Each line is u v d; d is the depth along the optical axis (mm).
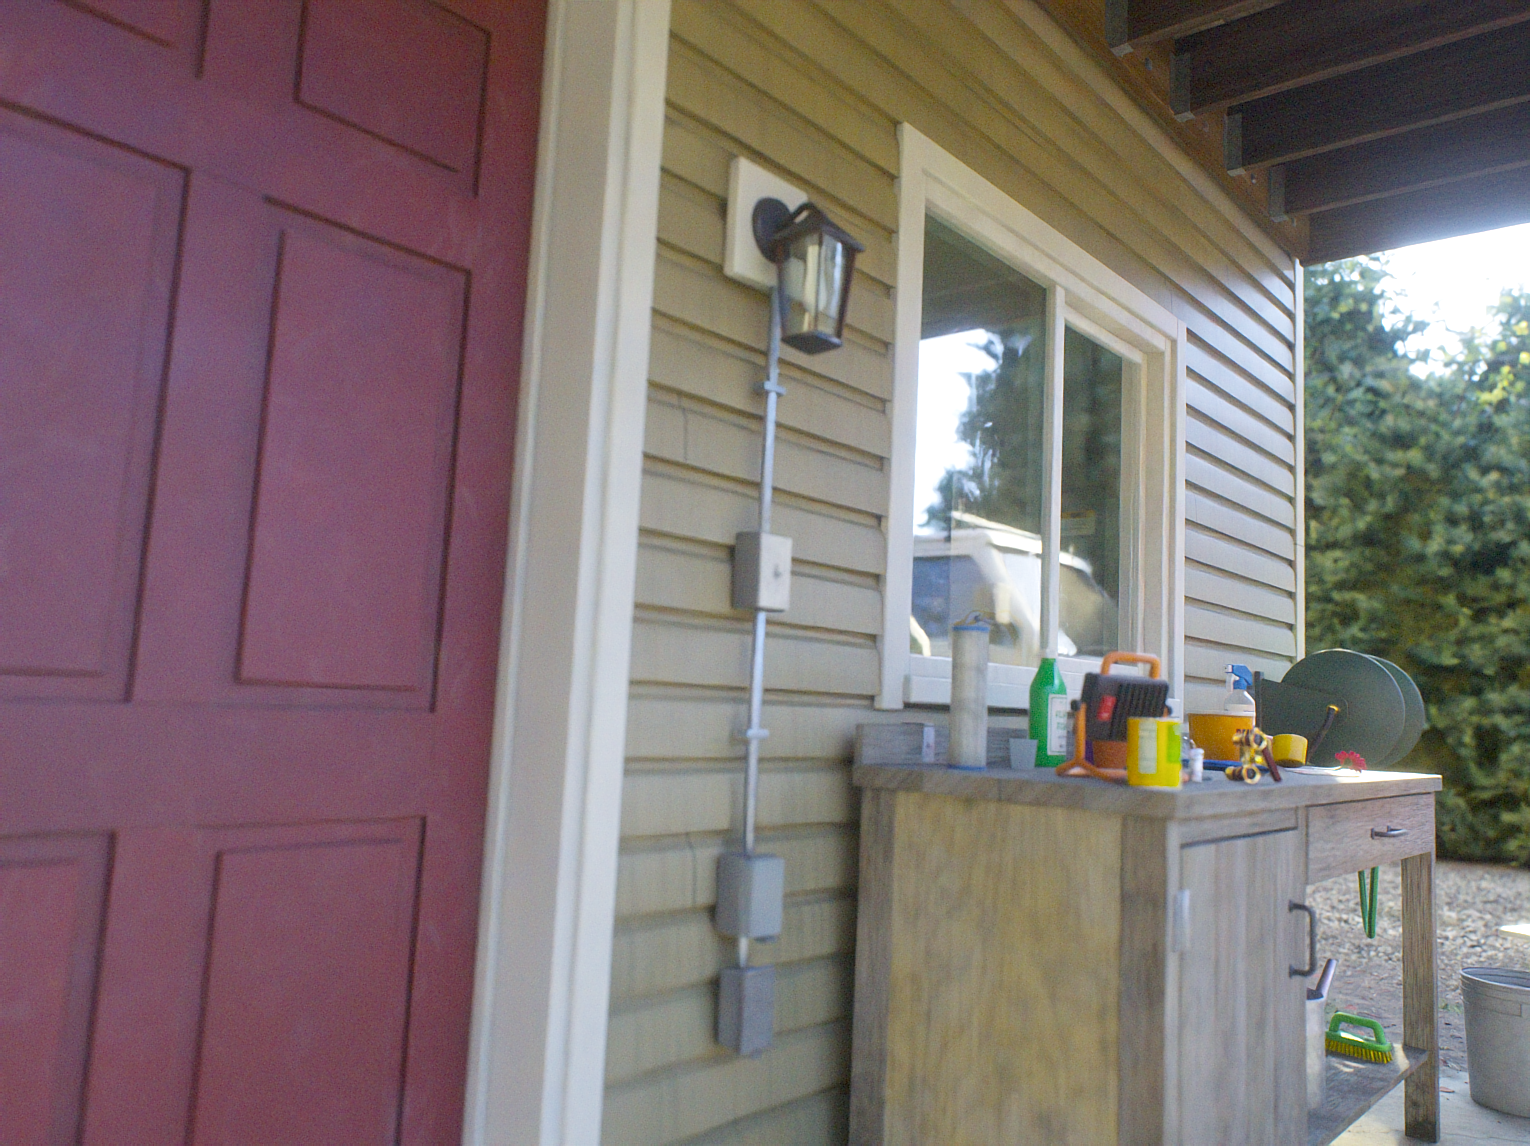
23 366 1243
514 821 1636
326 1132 1465
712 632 1810
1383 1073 2587
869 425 2140
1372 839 2425
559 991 1554
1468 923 6083
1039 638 2698
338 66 1535
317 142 1505
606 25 1720
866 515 2153
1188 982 1661
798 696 1982
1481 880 7952
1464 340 11453
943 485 12480
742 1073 1816
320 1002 1466
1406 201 3923
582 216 1702
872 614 2123
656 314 1763
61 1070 1254
